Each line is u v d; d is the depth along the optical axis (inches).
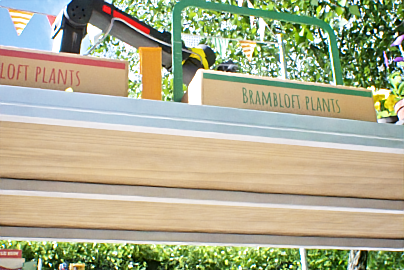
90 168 38.94
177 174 40.77
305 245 59.43
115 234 54.63
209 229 55.94
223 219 52.67
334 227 57.22
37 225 52.02
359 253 372.62
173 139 34.87
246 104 33.97
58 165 38.17
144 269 305.27
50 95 29.27
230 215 51.49
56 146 35.15
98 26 52.38
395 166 41.04
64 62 31.52
